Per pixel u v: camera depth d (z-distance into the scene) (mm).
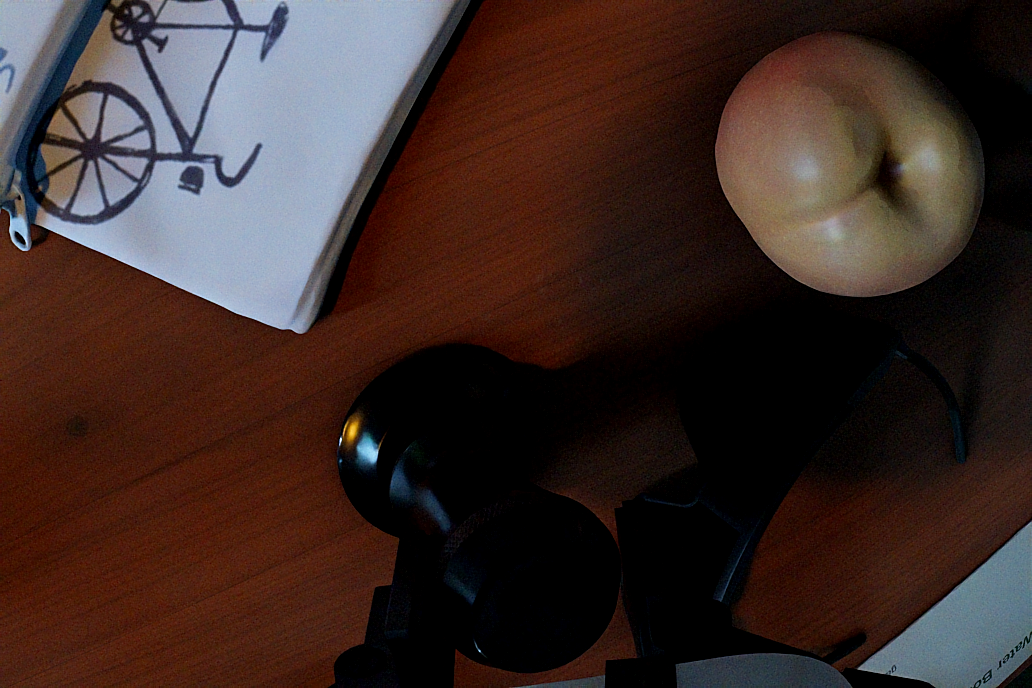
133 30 197
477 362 254
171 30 200
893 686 137
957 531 369
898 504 347
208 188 213
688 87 263
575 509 181
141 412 229
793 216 224
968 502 366
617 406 283
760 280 291
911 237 215
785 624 341
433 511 204
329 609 266
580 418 280
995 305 340
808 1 270
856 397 241
